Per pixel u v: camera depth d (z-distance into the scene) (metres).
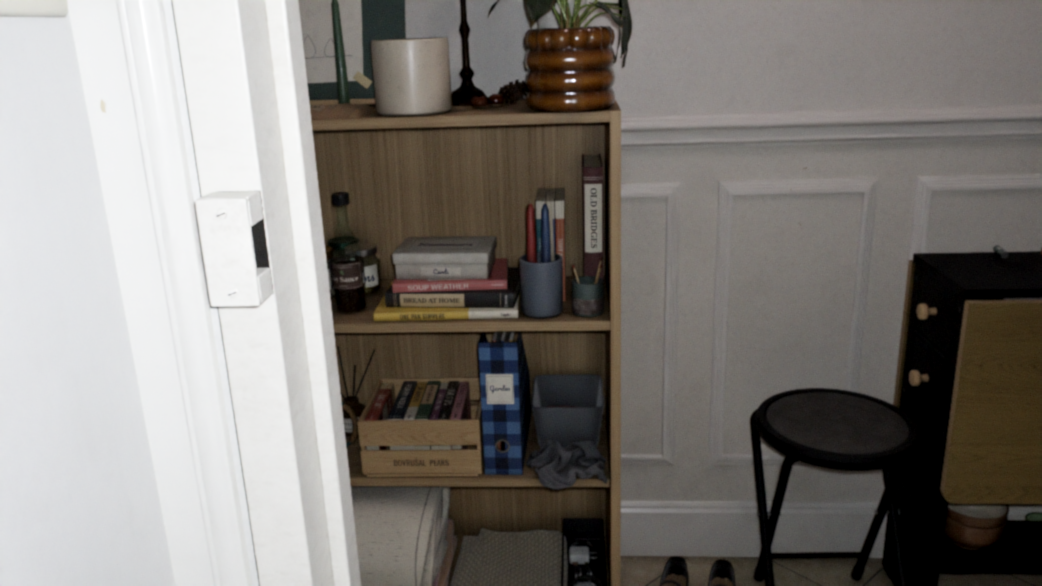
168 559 0.516
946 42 1.628
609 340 1.560
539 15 1.348
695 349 1.853
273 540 0.532
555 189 1.659
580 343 1.804
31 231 0.391
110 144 0.444
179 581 0.524
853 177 1.718
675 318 1.827
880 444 1.568
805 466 1.921
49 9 0.395
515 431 1.585
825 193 1.719
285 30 0.475
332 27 1.619
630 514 1.971
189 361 0.485
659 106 1.701
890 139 1.685
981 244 1.736
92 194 0.440
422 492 1.678
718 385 1.864
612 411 1.540
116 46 0.430
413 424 1.587
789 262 1.774
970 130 1.666
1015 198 1.703
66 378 0.416
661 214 1.762
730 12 1.638
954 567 1.695
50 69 0.407
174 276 0.469
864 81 1.660
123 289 0.467
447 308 1.538
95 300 0.442
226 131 0.455
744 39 1.651
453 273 1.548
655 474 1.953
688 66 1.674
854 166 1.711
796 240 1.759
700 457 1.932
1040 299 1.475
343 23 1.618
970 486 1.576
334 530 0.573
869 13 1.622
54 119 0.409
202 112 0.453
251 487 0.522
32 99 0.393
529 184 1.707
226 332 0.491
